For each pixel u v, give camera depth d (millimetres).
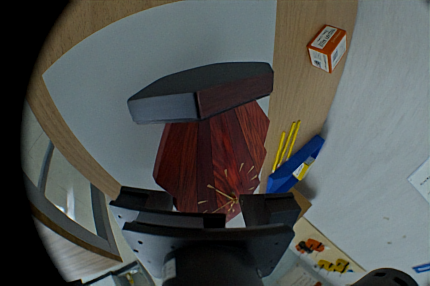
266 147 382
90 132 95
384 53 305
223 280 50
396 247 505
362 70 405
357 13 290
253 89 100
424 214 330
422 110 272
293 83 292
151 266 69
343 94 521
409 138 353
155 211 74
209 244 68
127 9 61
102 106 95
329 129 664
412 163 366
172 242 63
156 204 102
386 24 238
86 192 678
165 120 85
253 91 101
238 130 162
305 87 336
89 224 765
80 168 97
